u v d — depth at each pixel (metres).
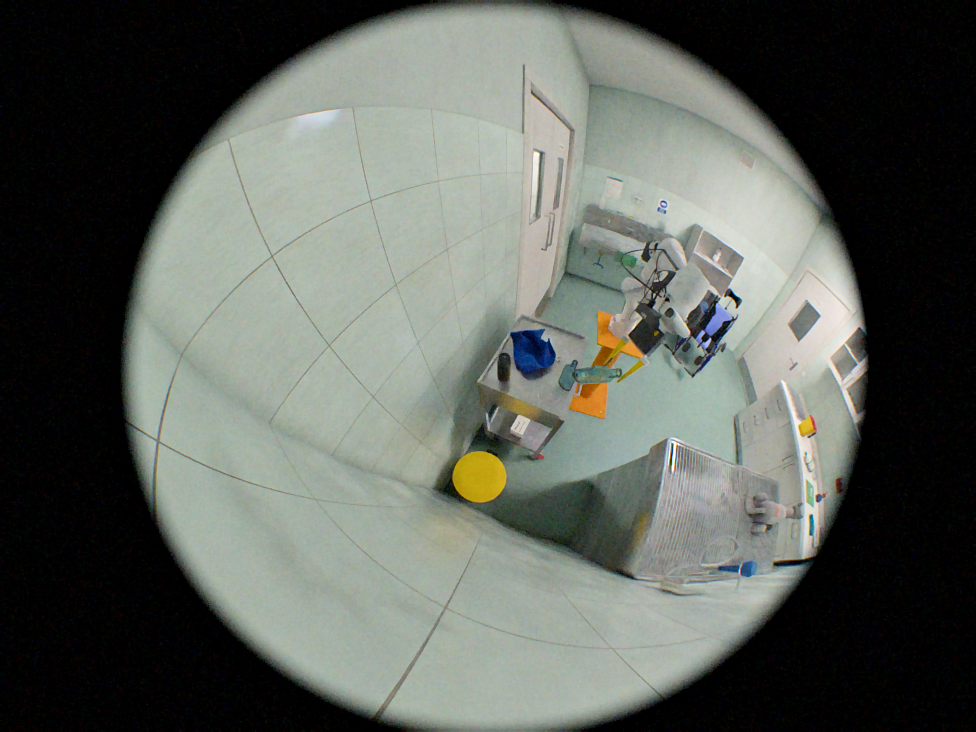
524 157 0.593
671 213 1.537
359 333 0.377
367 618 0.053
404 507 0.413
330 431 0.367
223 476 0.054
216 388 0.111
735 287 1.528
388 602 0.083
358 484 0.347
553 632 0.099
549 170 0.997
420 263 0.456
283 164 0.085
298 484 0.161
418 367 0.626
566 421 1.672
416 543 0.247
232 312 0.123
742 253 1.155
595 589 0.267
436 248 0.481
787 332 0.849
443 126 0.253
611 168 1.533
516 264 1.045
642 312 0.332
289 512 0.103
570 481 1.379
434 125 0.236
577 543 0.951
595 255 2.636
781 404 0.712
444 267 0.547
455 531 0.448
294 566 0.054
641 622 0.100
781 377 0.937
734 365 1.970
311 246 0.205
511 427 1.317
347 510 0.206
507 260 0.920
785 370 0.873
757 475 0.435
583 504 1.263
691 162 0.853
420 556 0.208
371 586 0.092
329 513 0.163
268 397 0.212
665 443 0.676
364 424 0.473
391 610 0.075
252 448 0.124
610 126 1.060
